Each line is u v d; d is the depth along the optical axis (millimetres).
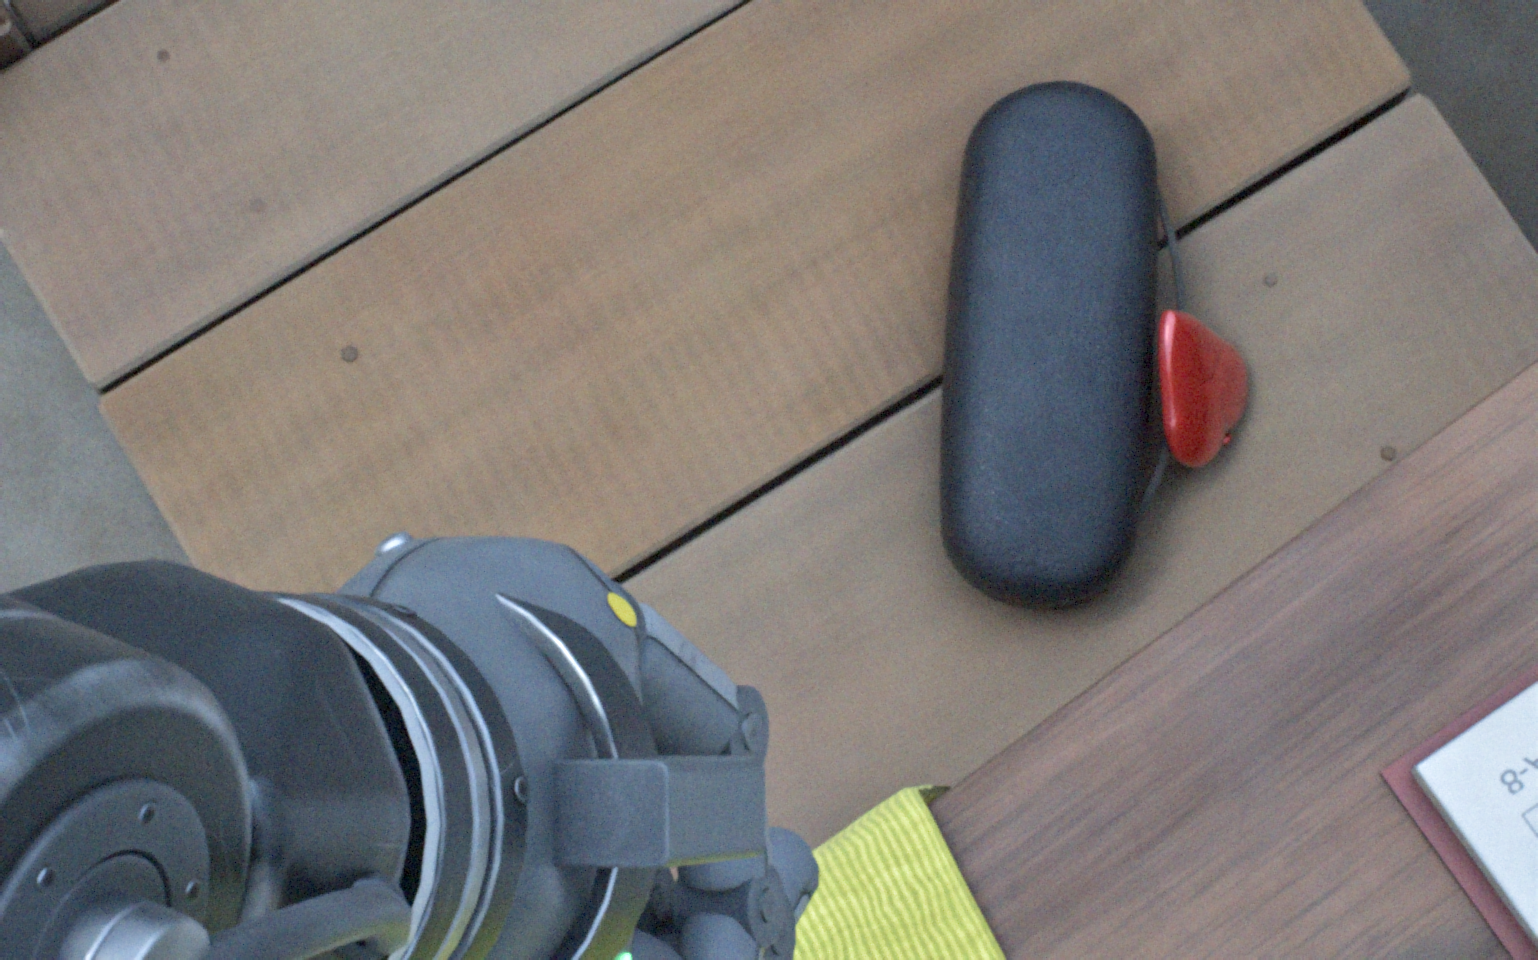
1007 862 742
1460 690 747
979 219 1047
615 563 1068
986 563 1032
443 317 1082
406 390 1078
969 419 1036
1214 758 745
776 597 1065
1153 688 748
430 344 1080
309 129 1092
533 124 1094
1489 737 736
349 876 422
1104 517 1034
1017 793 744
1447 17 1563
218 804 391
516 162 1090
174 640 420
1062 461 1033
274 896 408
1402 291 1081
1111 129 1053
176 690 378
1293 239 1084
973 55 1094
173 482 1074
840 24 1096
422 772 444
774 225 1085
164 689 376
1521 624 749
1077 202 1046
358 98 1094
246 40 1098
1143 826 743
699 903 560
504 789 461
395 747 450
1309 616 750
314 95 1094
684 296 1082
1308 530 754
